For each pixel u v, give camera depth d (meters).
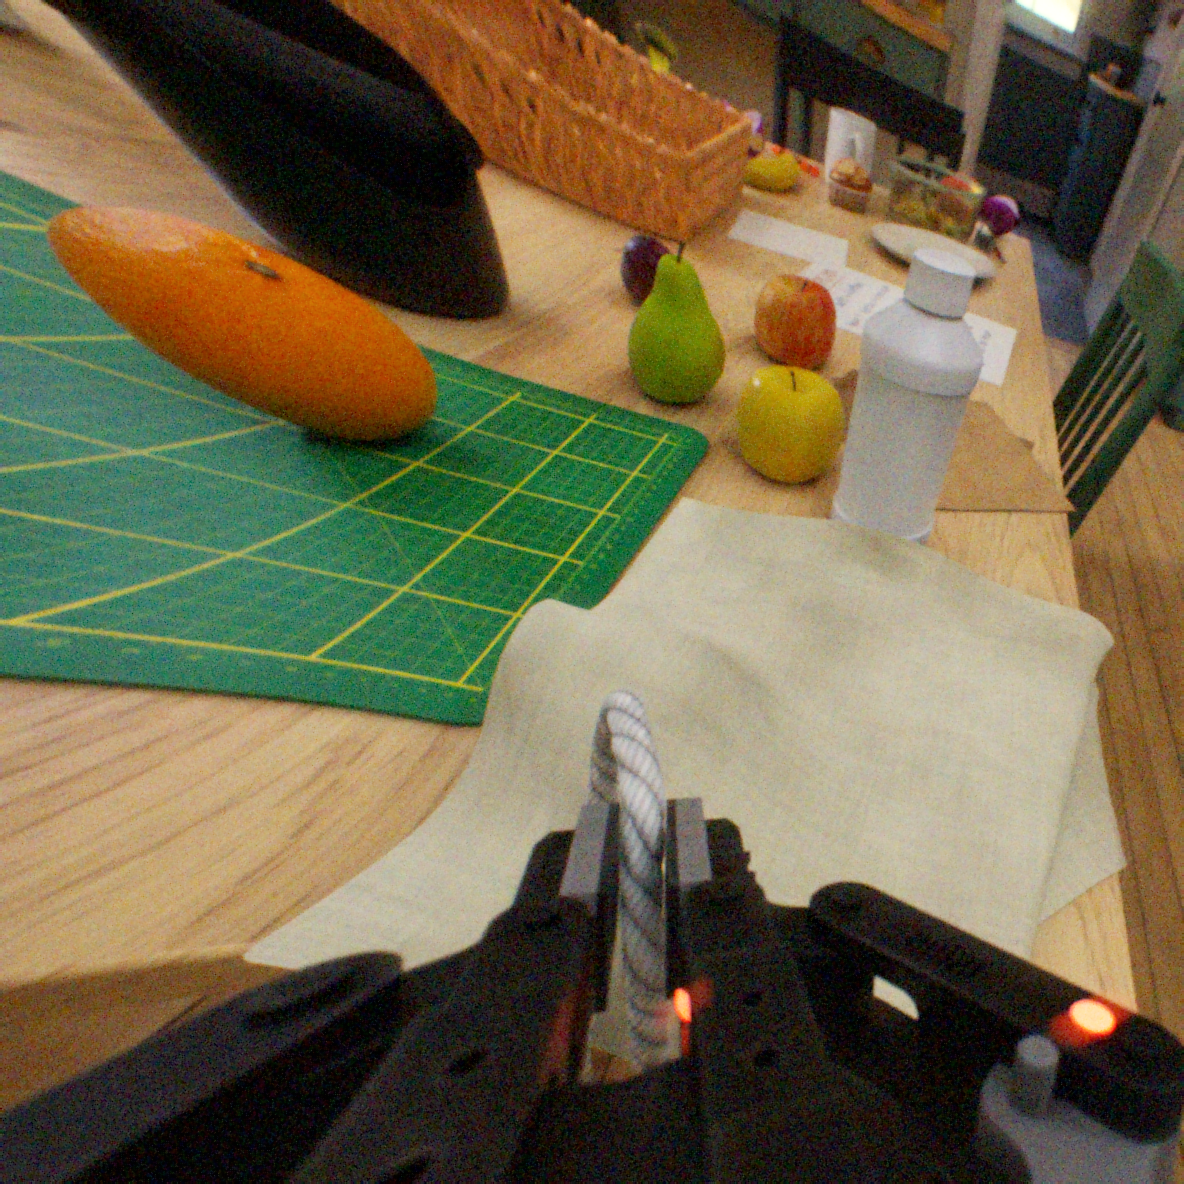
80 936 0.228
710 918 0.098
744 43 2.699
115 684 0.275
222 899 0.234
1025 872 0.302
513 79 0.694
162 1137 0.071
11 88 0.514
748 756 0.276
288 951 0.226
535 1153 0.064
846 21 2.387
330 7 0.499
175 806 0.251
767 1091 0.064
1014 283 1.078
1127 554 2.105
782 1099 0.063
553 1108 0.069
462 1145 0.059
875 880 0.288
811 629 0.389
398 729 0.281
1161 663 1.742
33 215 0.439
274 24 0.504
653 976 0.132
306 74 0.469
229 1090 0.073
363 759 0.270
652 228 0.765
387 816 0.257
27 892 0.234
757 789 0.274
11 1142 0.073
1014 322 0.930
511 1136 0.059
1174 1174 0.922
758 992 0.077
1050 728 0.365
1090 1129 0.078
